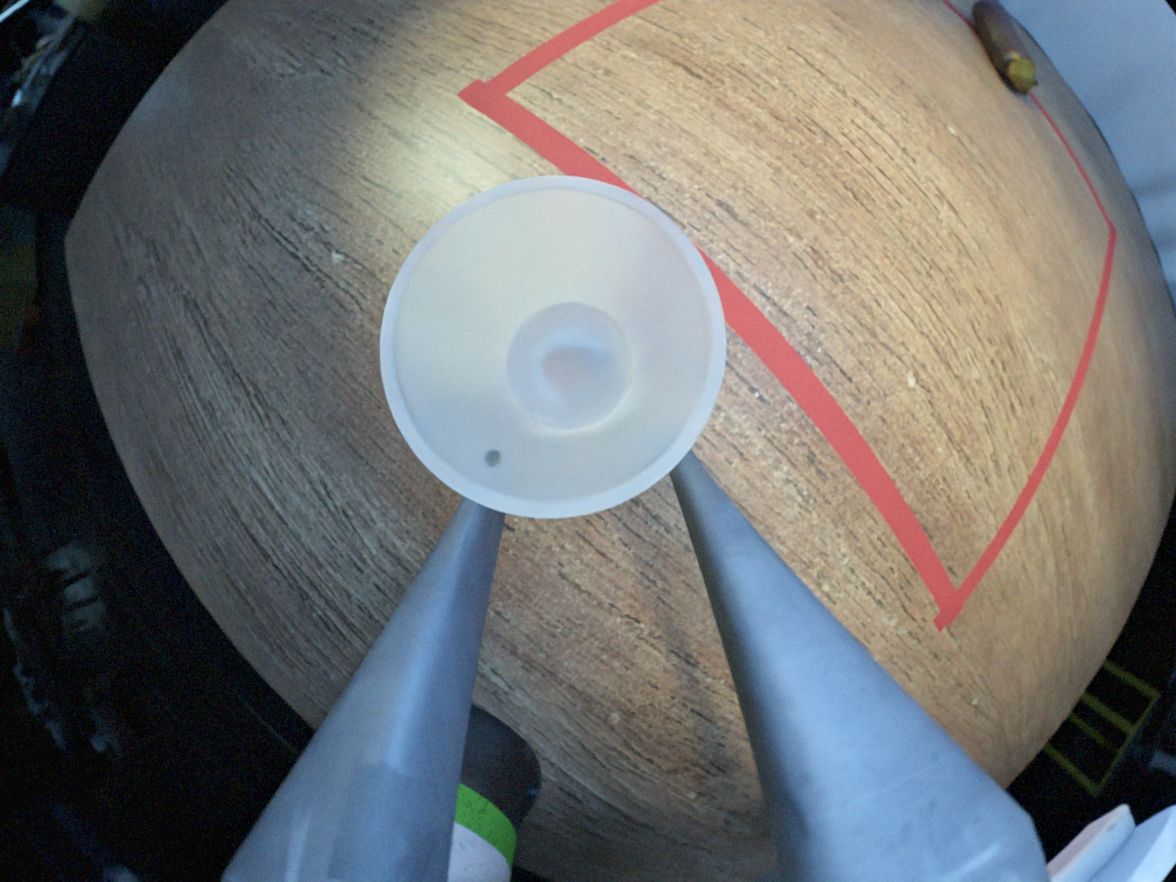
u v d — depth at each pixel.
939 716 0.257
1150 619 0.444
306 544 0.254
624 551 0.247
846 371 0.235
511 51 0.220
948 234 0.222
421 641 0.061
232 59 0.216
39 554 0.921
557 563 0.249
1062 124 0.189
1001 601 0.245
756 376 0.237
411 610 0.067
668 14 0.213
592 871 0.280
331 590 0.256
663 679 0.255
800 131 0.220
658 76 0.220
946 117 0.209
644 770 0.263
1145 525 0.231
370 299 0.238
